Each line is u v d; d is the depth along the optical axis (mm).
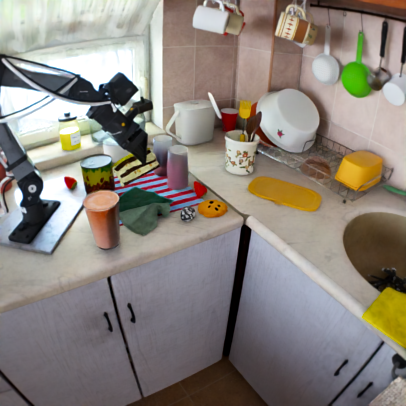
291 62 1199
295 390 912
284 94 1117
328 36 1007
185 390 1262
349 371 677
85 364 825
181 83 1229
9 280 604
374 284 867
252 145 989
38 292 594
